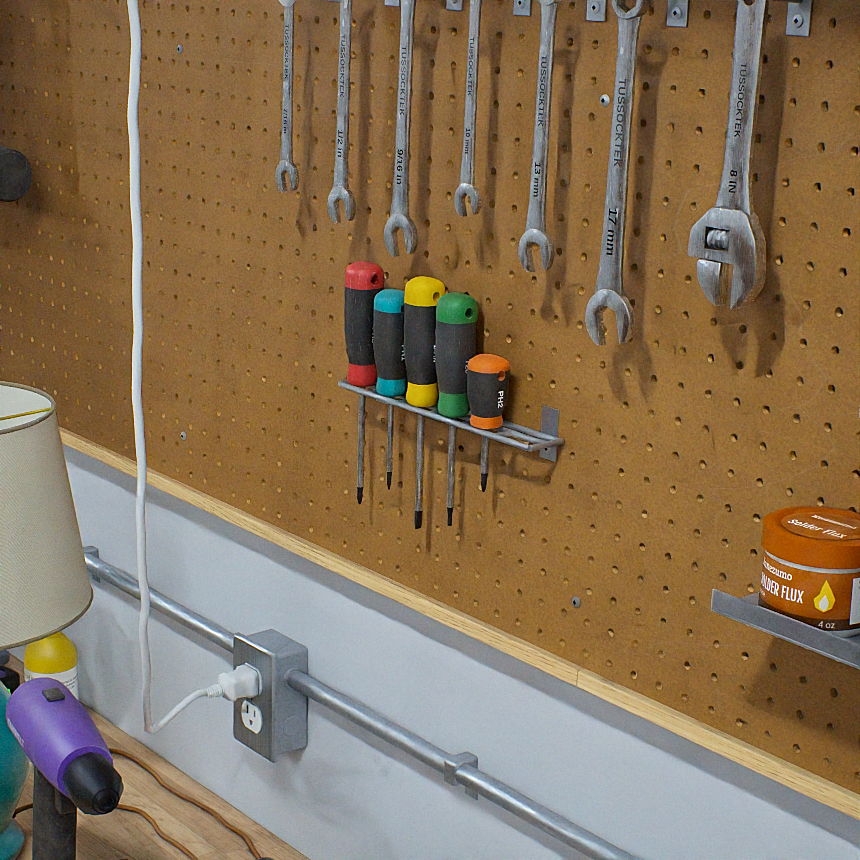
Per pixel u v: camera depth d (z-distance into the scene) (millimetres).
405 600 1476
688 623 1236
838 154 1075
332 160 1472
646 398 1233
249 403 1629
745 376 1160
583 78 1232
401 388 1406
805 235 1104
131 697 1954
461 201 1277
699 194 1166
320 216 1498
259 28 1524
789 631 1054
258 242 1576
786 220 1114
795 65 1093
